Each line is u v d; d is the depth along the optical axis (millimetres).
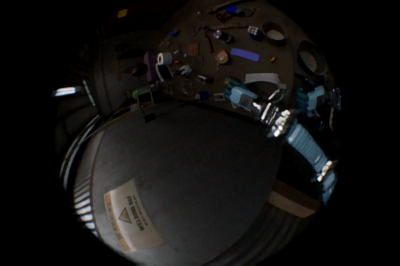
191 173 317
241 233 112
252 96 202
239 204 196
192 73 625
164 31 1523
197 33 380
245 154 359
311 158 105
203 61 496
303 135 113
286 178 286
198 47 445
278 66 214
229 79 244
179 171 328
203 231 140
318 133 334
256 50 244
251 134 467
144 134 580
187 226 155
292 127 123
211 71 498
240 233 113
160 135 550
